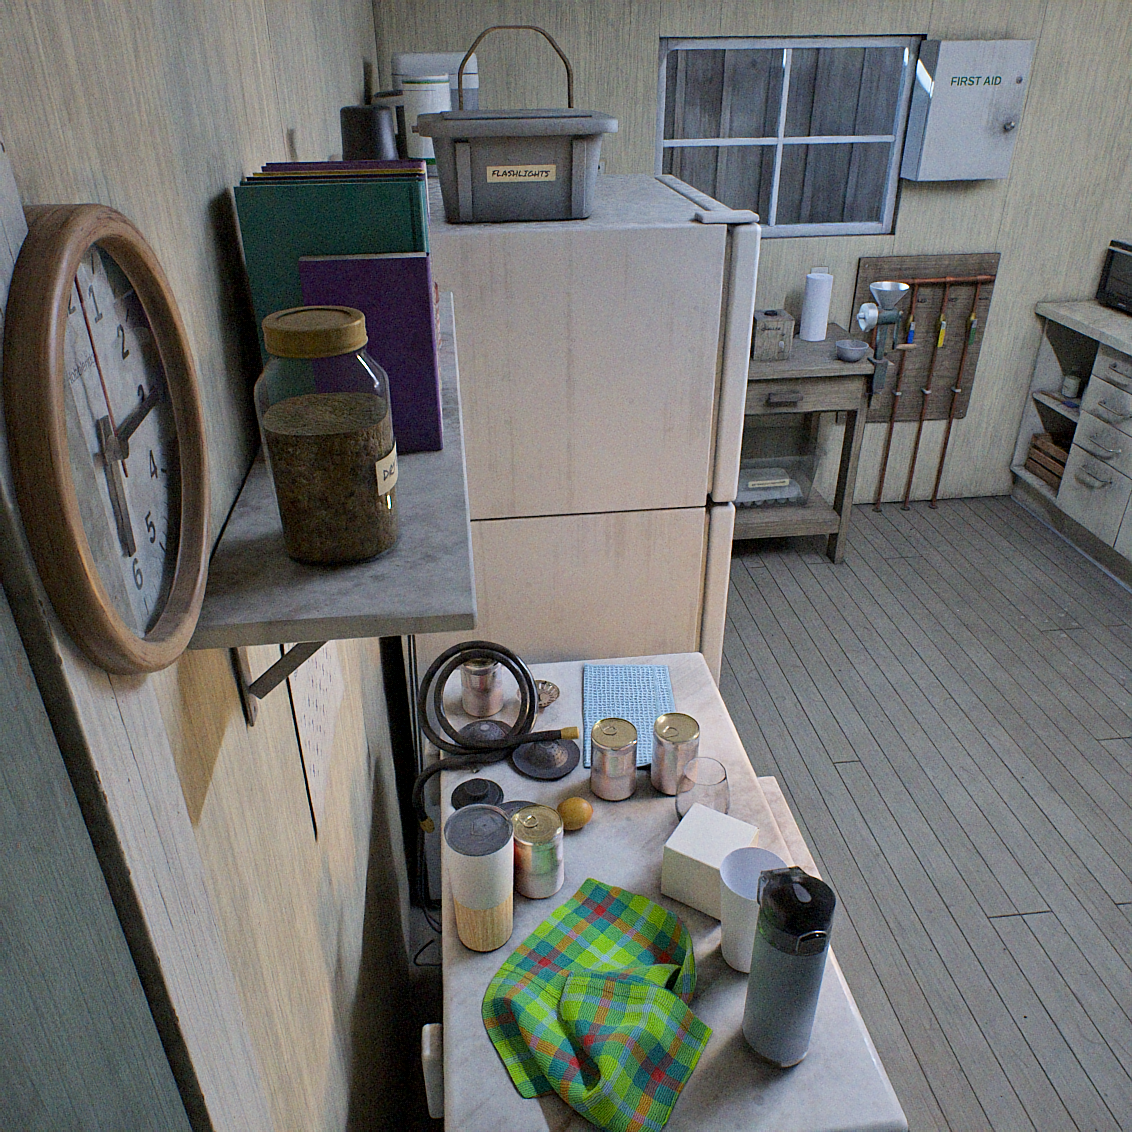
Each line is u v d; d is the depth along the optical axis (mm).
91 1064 404
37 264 364
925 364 4048
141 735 468
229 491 798
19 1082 343
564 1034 1130
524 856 1288
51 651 378
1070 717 3014
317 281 811
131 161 600
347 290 817
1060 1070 1990
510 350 1692
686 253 1644
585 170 1624
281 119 1185
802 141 3614
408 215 815
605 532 1897
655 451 1822
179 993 499
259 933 802
